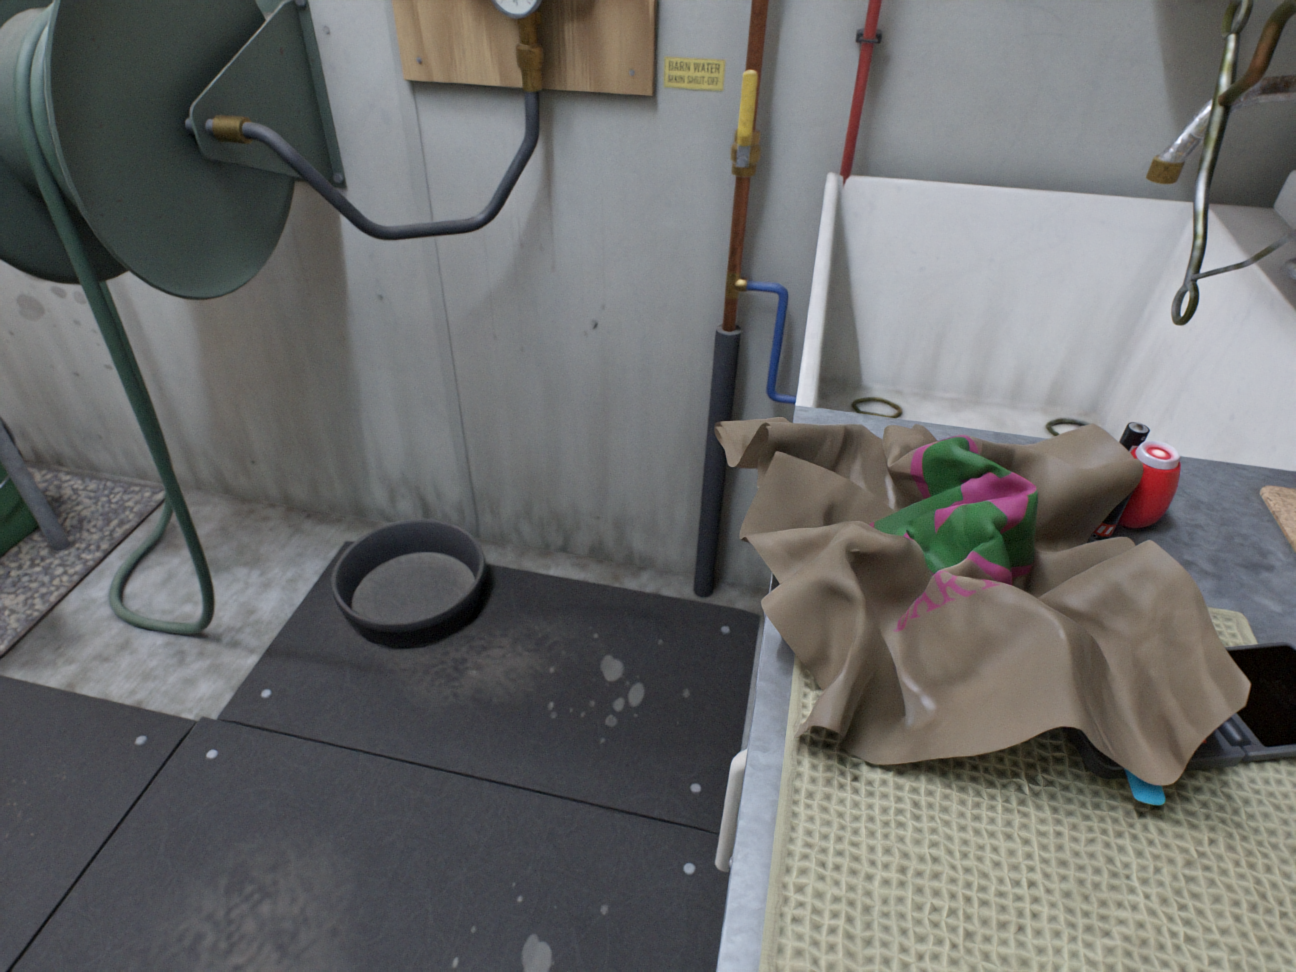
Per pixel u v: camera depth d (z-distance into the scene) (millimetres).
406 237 1198
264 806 1340
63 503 1941
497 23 1150
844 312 1246
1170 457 515
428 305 1492
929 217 1141
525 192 1313
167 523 1832
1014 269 1153
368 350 1590
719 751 1419
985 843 377
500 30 1155
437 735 1443
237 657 1589
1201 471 595
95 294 1116
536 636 1616
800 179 1198
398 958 1162
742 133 1099
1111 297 1143
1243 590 504
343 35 1228
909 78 1085
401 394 1639
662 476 1609
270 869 1261
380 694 1510
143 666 1572
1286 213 1010
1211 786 399
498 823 1317
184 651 1600
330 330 1582
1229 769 406
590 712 1479
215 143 1093
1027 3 1005
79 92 915
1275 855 372
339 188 1388
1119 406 1172
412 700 1500
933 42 1053
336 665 1562
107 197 972
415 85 1248
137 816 1328
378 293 1502
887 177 1168
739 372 1423
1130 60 1015
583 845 1289
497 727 1455
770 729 428
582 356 1480
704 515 1570
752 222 1255
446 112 1263
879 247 1180
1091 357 1196
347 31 1223
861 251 1189
